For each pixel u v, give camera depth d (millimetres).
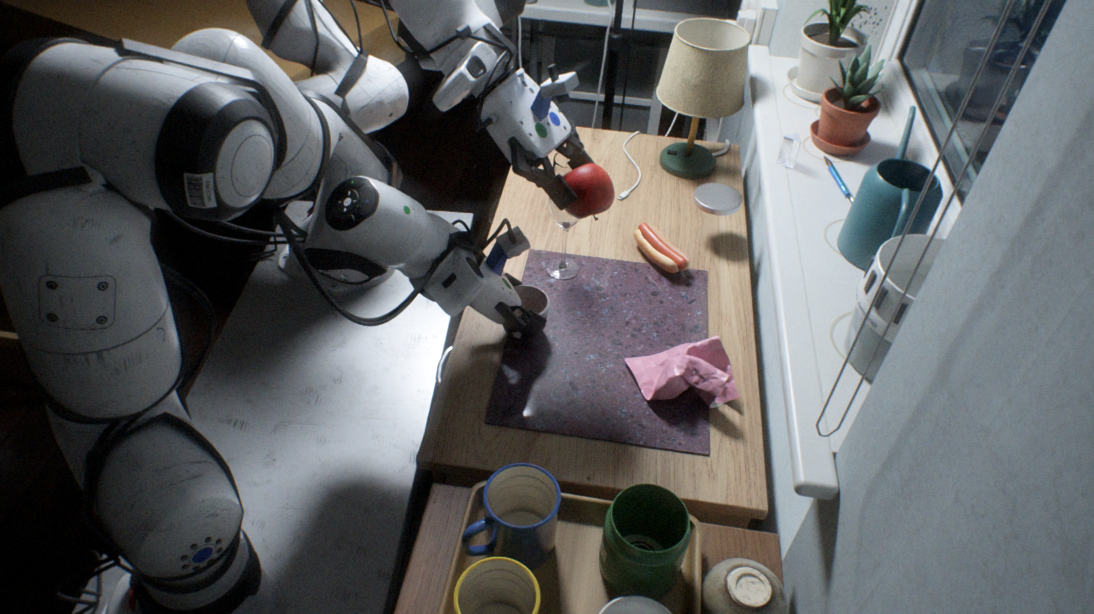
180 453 694
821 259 1058
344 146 899
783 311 978
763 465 1025
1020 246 504
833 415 856
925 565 580
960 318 576
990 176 558
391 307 1397
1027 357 479
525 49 3469
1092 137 442
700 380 1063
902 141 1085
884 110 1379
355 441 1178
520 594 783
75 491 1792
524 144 945
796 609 888
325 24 1207
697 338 1191
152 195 570
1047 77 498
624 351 1164
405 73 3375
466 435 1040
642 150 1590
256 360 1290
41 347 575
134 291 582
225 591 849
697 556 847
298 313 1376
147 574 668
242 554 863
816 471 800
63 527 1724
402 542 1086
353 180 888
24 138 568
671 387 1055
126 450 687
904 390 662
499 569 765
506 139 953
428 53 939
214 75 633
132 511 655
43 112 558
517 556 818
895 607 623
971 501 524
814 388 884
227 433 1179
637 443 1039
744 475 1012
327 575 1019
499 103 937
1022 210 508
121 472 674
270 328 1346
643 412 1079
